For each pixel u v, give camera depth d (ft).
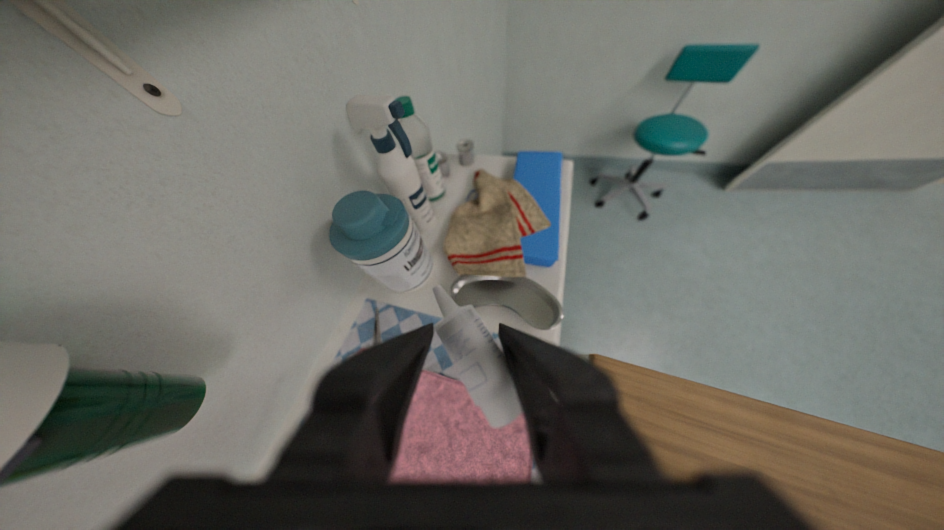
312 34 0.843
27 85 0.400
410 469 0.889
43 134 0.421
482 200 1.437
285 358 1.002
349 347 1.199
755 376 3.101
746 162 4.641
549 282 1.234
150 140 0.539
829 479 0.671
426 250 1.234
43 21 0.400
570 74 4.154
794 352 3.178
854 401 2.841
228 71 0.644
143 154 0.533
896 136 3.389
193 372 0.702
